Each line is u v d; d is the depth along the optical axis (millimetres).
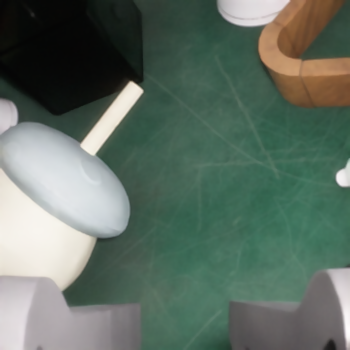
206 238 308
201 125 348
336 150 296
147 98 382
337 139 299
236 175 318
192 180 331
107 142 380
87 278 333
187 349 281
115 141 376
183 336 286
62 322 76
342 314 63
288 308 93
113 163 368
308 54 336
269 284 278
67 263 294
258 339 105
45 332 69
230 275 290
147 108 377
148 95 383
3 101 445
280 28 312
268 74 343
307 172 298
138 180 351
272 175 307
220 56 369
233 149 328
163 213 329
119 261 328
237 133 332
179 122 358
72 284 336
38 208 281
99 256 336
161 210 331
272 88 336
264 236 292
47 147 281
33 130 292
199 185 327
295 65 295
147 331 297
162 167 346
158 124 365
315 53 333
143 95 385
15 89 463
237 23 375
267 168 311
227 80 356
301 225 285
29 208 280
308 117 314
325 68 285
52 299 73
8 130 296
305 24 325
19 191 283
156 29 413
